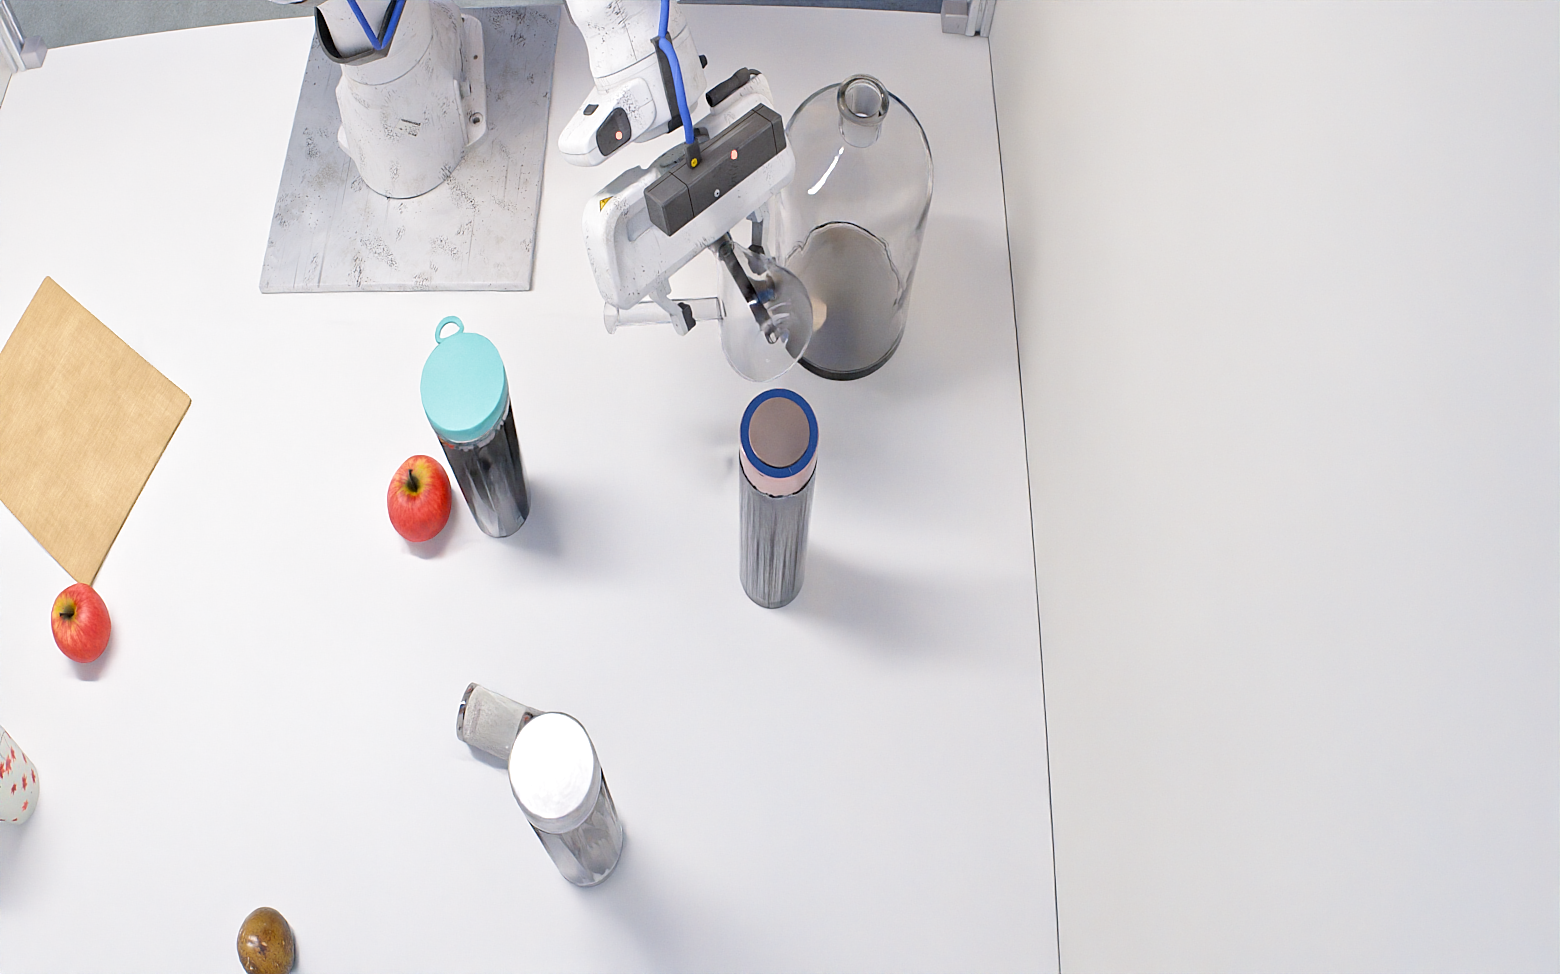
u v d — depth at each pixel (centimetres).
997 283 130.2
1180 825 76.2
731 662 113.5
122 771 105.2
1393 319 49.9
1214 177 71.7
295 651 111.0
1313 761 57.3
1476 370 43.1
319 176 129.4
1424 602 47.1
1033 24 119.6
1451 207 44.7
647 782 109.0
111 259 125.7
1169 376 80.4
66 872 100.9
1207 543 73.0
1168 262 80.5
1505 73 40.1
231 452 118.0
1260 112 64.4
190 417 119.2
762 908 105.5
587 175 132.3
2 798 95.7
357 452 118.9
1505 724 40.5
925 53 141.3
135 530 114.2
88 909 99.9
